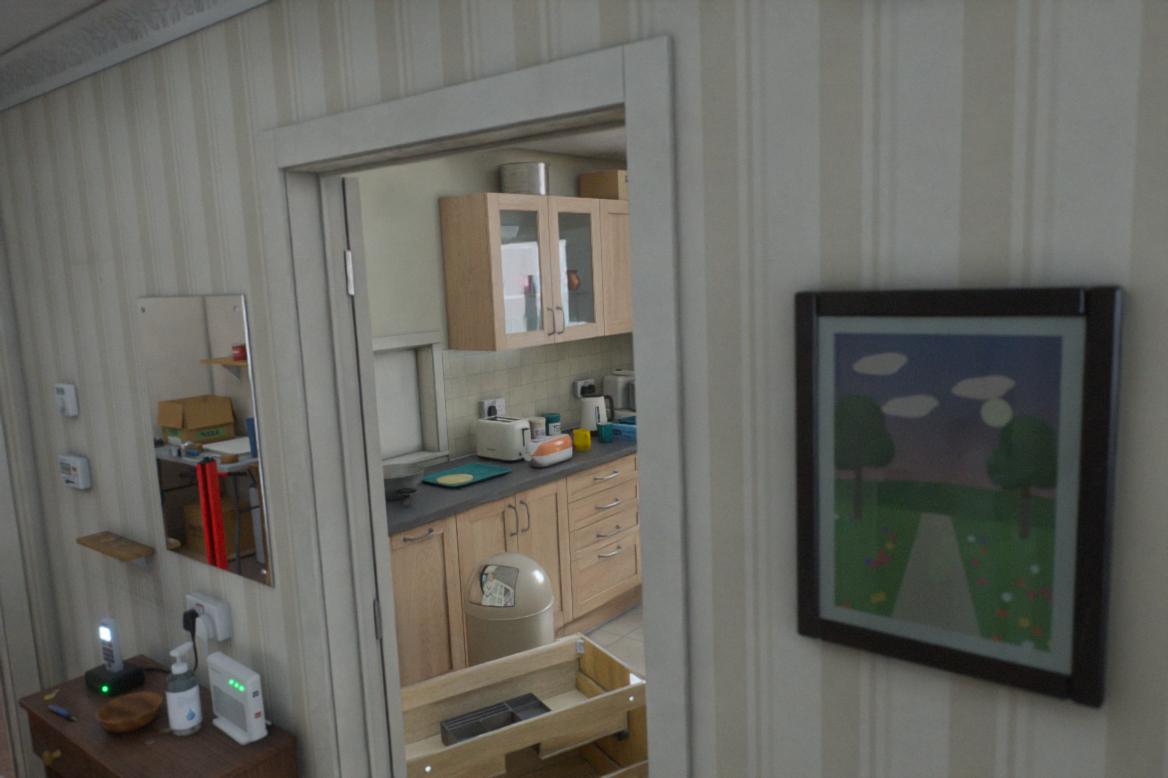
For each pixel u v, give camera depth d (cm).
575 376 491.6
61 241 240.5
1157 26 80.3
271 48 166.7
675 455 119.4
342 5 151.9
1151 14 80.5
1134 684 89.3
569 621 407.7
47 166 239.2
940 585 98.3
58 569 278.3
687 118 112.4
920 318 95.4
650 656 127.3
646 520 124.2
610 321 462.6
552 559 396.3
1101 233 85.4
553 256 422.9
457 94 135.6
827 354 102.8
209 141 185.4
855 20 97.3
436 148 147.7
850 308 99.5
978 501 94.4
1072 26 84.5
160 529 227.3
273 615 197.0
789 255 106.3
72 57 214.8
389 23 145.1
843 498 104.1
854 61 98.0
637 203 117.4
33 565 279.2
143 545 233.5
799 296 103.2
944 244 94.8
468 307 402.7
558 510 396.4
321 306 177.6
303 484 178.9
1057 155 86.8
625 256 471.2
